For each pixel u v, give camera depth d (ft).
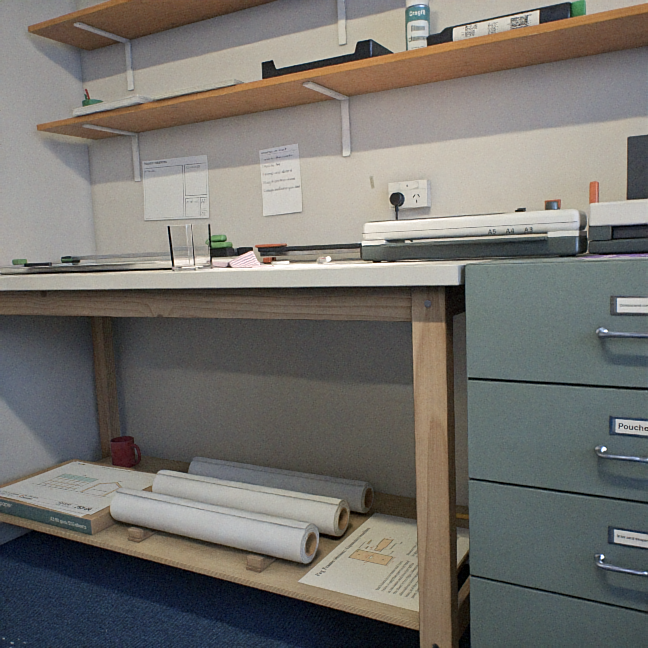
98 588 6.125
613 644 3.461
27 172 7.394
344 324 6.663
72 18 6.825
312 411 6.983
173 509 5.530
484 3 5.611
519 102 5.572
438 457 3.958
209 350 7.571
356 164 6.379
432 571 4.073
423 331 3.905
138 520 5.696
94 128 7.190
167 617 5.582
